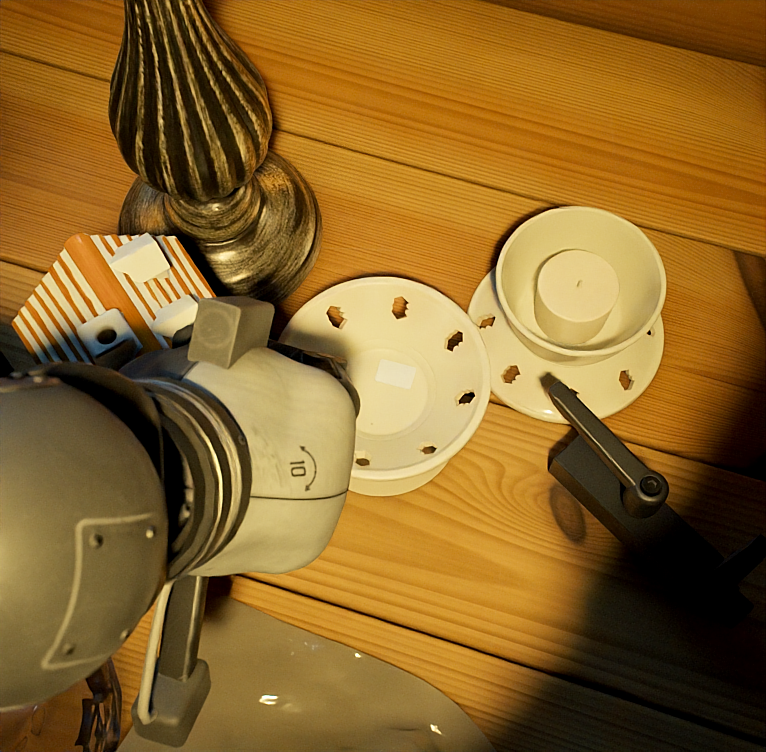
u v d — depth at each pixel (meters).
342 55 0.731
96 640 0.264
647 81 0.723
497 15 0.742
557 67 0.727
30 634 0.251
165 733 0.395
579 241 0.633
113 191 0.693
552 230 0.624
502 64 0.728
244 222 0.632
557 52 0.731
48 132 0.709
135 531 0.266
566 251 0.639
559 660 0.589
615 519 0.584
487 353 0.583
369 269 0.674
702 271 0.673
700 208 0.689
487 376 0.578
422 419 0.590
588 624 0.595
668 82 0.722
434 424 0.582
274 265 0.643
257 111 0.554
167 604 0.399
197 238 0.633
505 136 0.708
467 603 0.599
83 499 0.255
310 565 0.607
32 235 0.682
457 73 0.726
